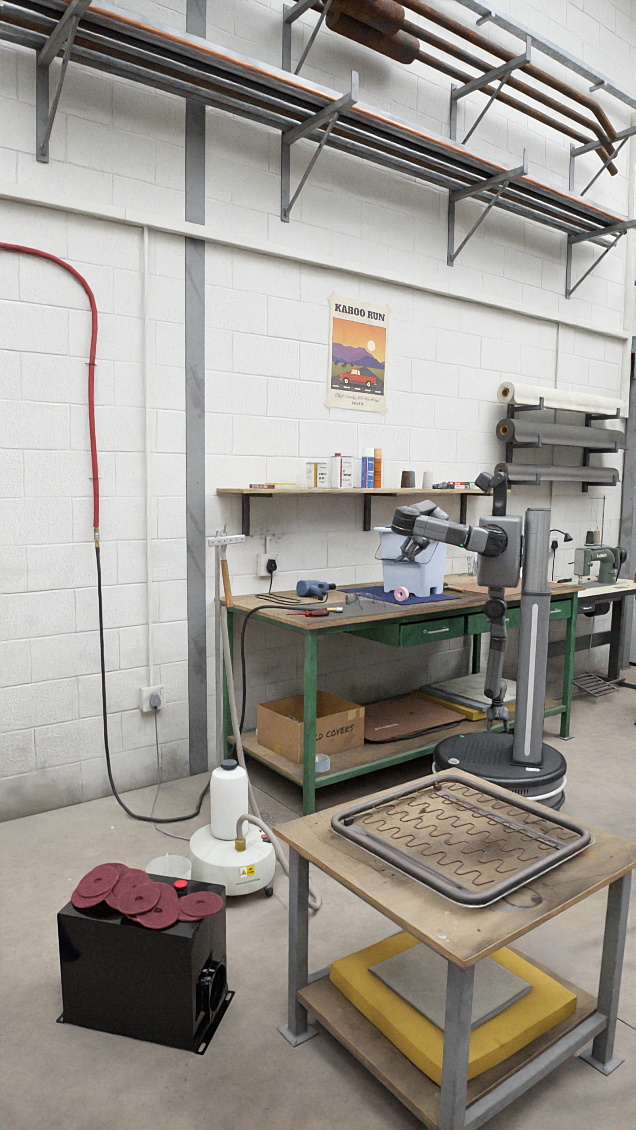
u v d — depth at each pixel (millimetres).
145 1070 1766
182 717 3543
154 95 3111
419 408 4265
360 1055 1658
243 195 3427
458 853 1719
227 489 3424
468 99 4239
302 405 3767
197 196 3283
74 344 3036
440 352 4319
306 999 1834
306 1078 1753
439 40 3671
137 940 1824
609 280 5281
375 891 1555
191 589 3492
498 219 4500
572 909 2486
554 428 4753
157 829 3034
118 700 3332
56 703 3158
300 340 3714
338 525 3996
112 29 2640
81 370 3066
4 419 2901
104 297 3087
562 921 2417
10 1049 1816
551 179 4771
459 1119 1428
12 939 2274
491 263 4504
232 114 3344
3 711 3024
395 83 3897
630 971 2154
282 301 3623
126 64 2896
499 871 1558
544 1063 1621
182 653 3504
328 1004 1816
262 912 2463
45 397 2989
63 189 2932
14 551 2982
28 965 2152
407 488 4031
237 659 3697
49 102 2854
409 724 3719
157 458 3319
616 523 5671
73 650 3180
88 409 3102
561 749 4014
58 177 2915
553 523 5171
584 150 4772
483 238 4440
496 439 4705
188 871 2717
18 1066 1761
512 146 4509
